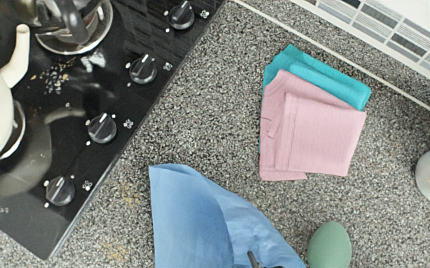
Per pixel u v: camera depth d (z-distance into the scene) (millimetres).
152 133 710
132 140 706
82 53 700
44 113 671
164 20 719
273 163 698
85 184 645
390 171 706
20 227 624
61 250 656
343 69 750
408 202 693
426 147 719
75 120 670
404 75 701
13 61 579
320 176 700
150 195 684
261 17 771
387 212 688
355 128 693
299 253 668
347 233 678
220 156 704
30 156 653
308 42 762
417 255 671
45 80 686
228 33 761
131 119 673
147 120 715
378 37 692
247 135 714
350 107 702
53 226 627
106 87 685
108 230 667
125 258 657
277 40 761
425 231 681
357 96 712
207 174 695
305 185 696
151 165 696
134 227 670
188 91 731
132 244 663
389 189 698
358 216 685
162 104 723
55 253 637
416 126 728
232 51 752
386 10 630
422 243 676
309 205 688
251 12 773
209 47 753
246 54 752
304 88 710
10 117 587
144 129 711
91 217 672
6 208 631
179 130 713
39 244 619
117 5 724
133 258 658
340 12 691
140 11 722
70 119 670
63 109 674
